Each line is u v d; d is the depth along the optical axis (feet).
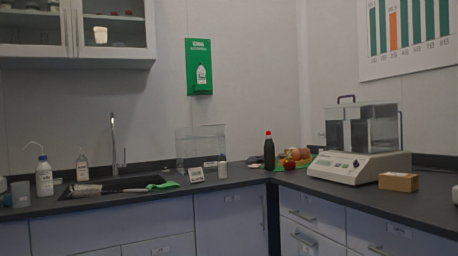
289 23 7.859
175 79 6.688
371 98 6.031
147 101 6.454
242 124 7.365
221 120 7.144
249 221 4.997
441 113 4.740
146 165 6.412
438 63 4.700
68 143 5.858
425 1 4.832
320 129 7.585
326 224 3.928
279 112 7.781
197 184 4.721
